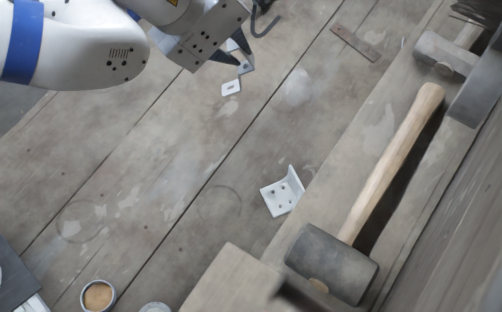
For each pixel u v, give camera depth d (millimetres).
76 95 1206
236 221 1092
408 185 801
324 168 811
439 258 465
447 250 447
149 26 1285
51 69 592
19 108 2227
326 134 1175
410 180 805
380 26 1294
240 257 518
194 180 1127
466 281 311
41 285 1038
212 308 498
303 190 1056
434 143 830
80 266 1052
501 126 603
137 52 645
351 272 688
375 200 756
